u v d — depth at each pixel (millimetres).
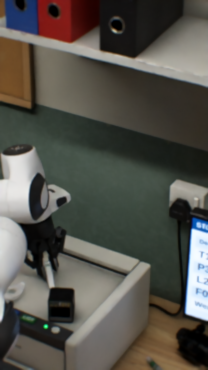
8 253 1654
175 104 2091
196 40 1847
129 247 2376
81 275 2201
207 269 2055
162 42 1837
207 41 1843
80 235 2447
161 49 1808
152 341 2255
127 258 2211
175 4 1902
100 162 2289
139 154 2214
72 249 2241
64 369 2011
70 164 2344
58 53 2194
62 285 2169
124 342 2186
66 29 1818
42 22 1841
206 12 1938
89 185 2345
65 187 2391
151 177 2229
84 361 2010
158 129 2149
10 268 1643
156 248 2330
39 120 2327
